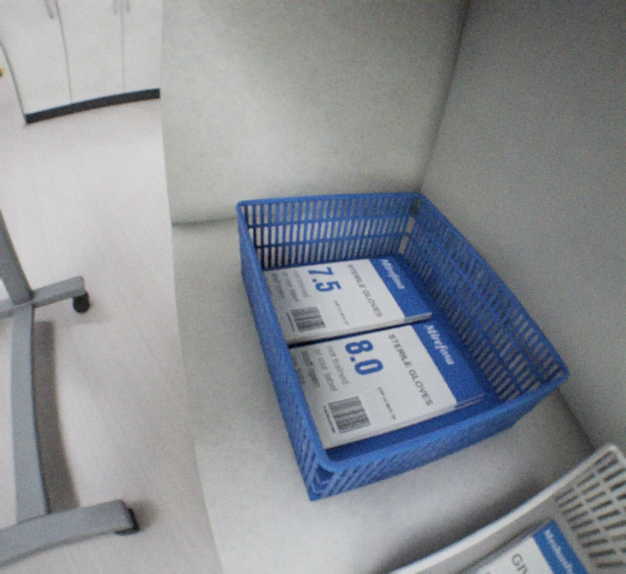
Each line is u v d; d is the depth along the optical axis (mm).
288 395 340
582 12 314
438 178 686
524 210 496
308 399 406
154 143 1643
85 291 867
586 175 372
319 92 542
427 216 557
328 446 375
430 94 590
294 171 635
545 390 316
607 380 374
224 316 499
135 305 910
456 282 511
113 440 649
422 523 325
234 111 527
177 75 456
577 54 332
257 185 634
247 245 423
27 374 618
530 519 318
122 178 1375
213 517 313
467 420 287
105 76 1928
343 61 512
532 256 496
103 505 476
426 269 576
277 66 493
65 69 1772
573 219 410
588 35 314
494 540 303
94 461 607
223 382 426
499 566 253
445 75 567
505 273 558
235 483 342
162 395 743
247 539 301
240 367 444
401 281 566
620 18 284
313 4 430
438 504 341
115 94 2081
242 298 526
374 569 287
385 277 568
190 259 574
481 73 504
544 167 440
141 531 529
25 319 715
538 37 374
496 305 440
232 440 376
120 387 738
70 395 699
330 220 551
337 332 485
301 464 345
